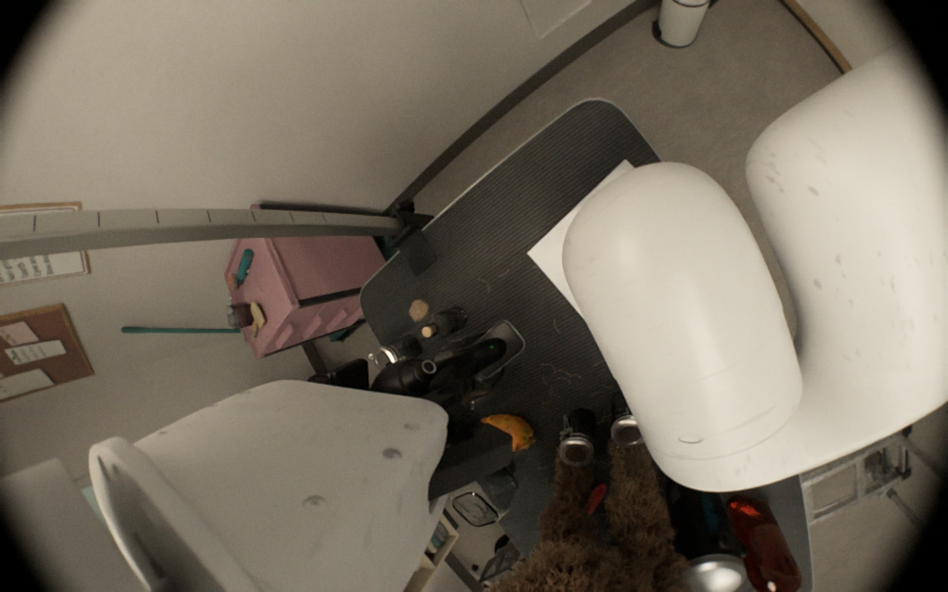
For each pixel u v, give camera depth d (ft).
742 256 0.269
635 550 0.711
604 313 0.382
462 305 1.636
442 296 1.683
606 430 1.389
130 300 2.349
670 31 2.397
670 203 0.293
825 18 1.268
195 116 1.470
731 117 2.541
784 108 2.155
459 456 0.329
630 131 1.092
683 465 0.345
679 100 2.800
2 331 0.988
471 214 1.513
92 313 1.970
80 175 1.054
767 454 0.257
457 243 1.580
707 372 0.290
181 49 1.015
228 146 1.905
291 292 2.500
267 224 0.895
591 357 1.369
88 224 0.394
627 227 0.322
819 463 0.215
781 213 0.279
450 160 4.342
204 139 1.683
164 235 0.596
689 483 0.348
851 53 1.252
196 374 4.293
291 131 2.228
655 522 0.854
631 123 1.082
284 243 2.712
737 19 2.089
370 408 0.337
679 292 0.293
